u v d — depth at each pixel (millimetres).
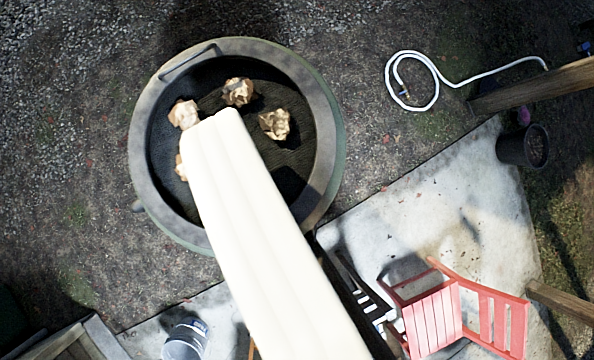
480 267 1877
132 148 491
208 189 295
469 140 1810
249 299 241
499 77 1844
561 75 975
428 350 1357
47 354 950
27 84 1362
